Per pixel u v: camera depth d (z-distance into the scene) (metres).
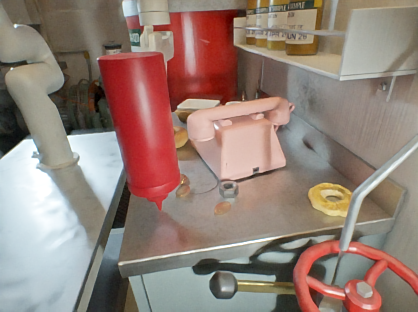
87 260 0.494
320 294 0.339
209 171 0.516
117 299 0.873
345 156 0.464
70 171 0.804
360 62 0.301
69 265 0.485
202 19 0.786
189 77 0.855
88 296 0.473
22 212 0.635
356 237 0.381
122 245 0.354
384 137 0.381
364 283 0.266
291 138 0.635
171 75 0.854
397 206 0.364
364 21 0.280
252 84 0.967
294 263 0.393
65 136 0.831
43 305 0.417
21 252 0.520
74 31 1.887
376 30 0.286
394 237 0.385
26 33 0.717
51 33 1.869
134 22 0.831
